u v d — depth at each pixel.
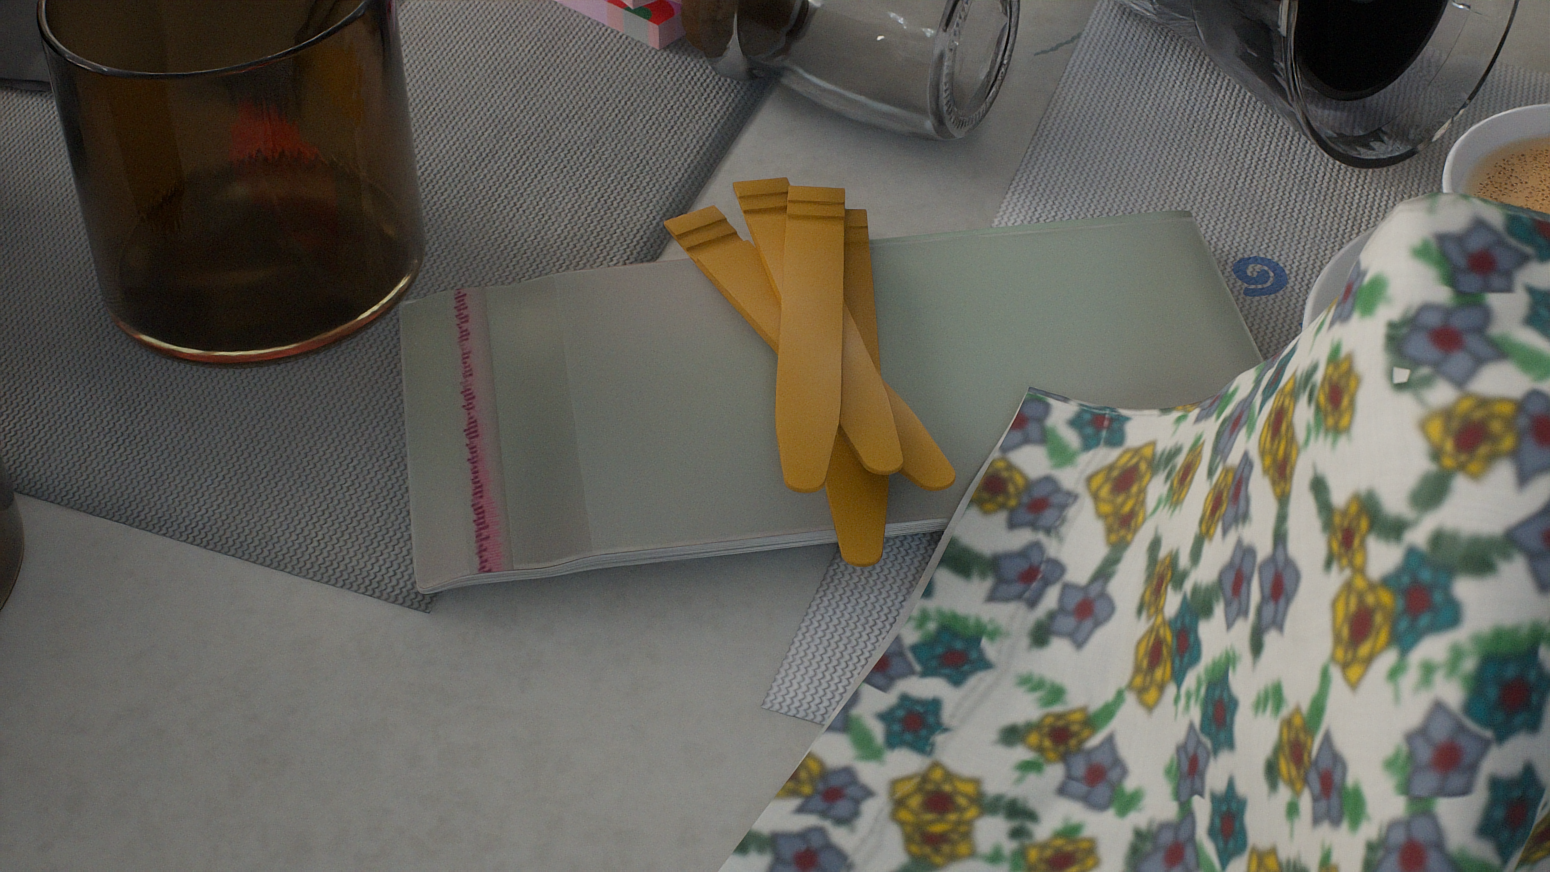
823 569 0.507
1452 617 0.348
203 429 0.541
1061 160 0.623
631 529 0.500
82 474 0.529
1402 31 0.637
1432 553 0.352
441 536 0.502
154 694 0.479
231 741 0.469
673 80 0.652
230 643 0.490
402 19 0.678
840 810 0.454
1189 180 0.616
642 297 0.558
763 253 0.560
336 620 0.495
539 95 0.647
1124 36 0.671
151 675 0.483
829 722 0.472
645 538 0.498
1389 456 0.360
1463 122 0.640
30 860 0.445
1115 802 0.447
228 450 0.535
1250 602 0.407
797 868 0.444
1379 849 0.354
